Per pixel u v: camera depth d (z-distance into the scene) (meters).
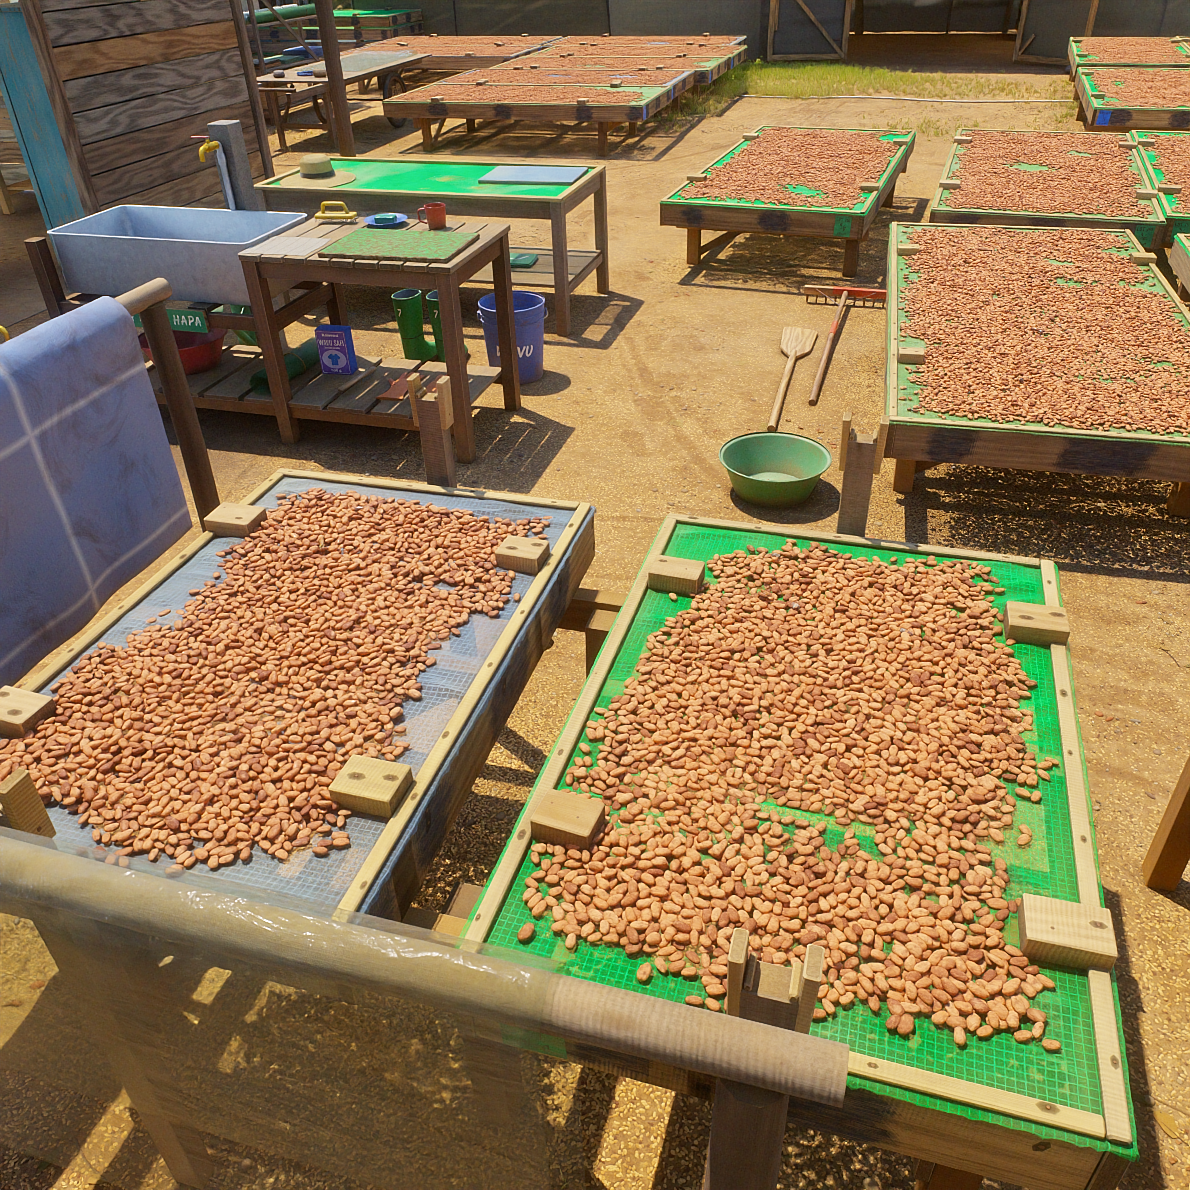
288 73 9.990
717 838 1.414
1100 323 3.931
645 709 1.648
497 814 2.451
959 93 11.569
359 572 2.019
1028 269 4.525
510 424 4.357
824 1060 0.758
